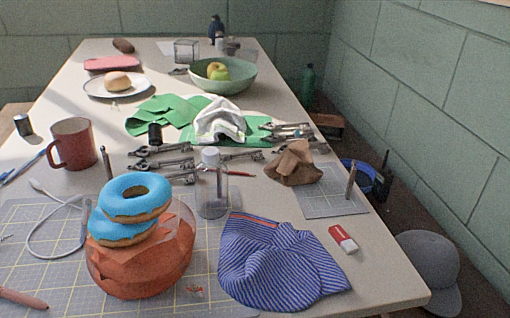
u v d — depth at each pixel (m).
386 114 1.405
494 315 0.844
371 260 0.597
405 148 1.297
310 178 0.752
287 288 0.527
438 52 1.090
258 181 0.767
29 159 0.795
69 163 0.751
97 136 0.894
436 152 1.133
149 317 0.488
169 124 0.966
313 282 0.539
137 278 0.474
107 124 0.949
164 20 1.679
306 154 0.757
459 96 1.017
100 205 0.469
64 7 1.562
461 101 1.011
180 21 1.696
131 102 1.070
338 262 0.590
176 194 0.712
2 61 1.627
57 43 1.635
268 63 1.445
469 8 0.954
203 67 1.230
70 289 0.517
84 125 0.786
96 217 0.494
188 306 0.506
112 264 0.501
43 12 1.556
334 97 1.885
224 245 0.593
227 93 1.126
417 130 1.221
